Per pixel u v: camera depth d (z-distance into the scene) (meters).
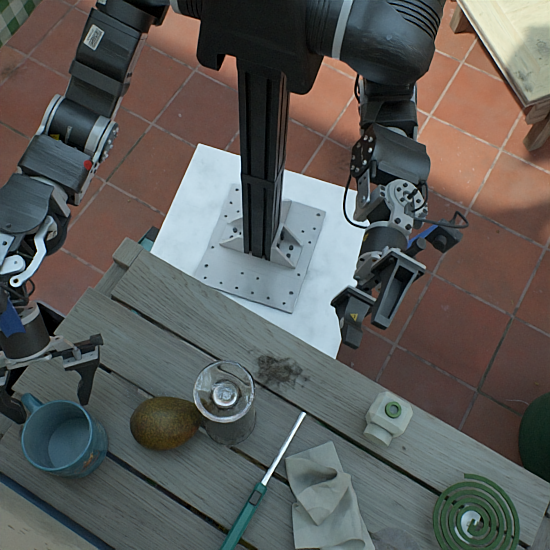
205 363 0.956
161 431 0.850
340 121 2.113
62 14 2.251
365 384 0.951
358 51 0.725
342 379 0.952
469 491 0.867
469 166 2.060
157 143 2.064
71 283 1.876
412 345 1.831
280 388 0.945
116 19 0.777
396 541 0.871
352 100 2.146
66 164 0.796
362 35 0.712
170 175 2.021
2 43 0.824
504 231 1.975
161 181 2.012
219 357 0.961
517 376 1.804
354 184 2.025
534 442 1.631
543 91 1.754
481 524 0.882
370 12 0.711
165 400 0.872
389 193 0.812
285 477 0.898
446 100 2.154
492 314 1.872
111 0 0.768
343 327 0.773
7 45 2.196
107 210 1.969
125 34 0.779
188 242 1.413
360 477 0.901
